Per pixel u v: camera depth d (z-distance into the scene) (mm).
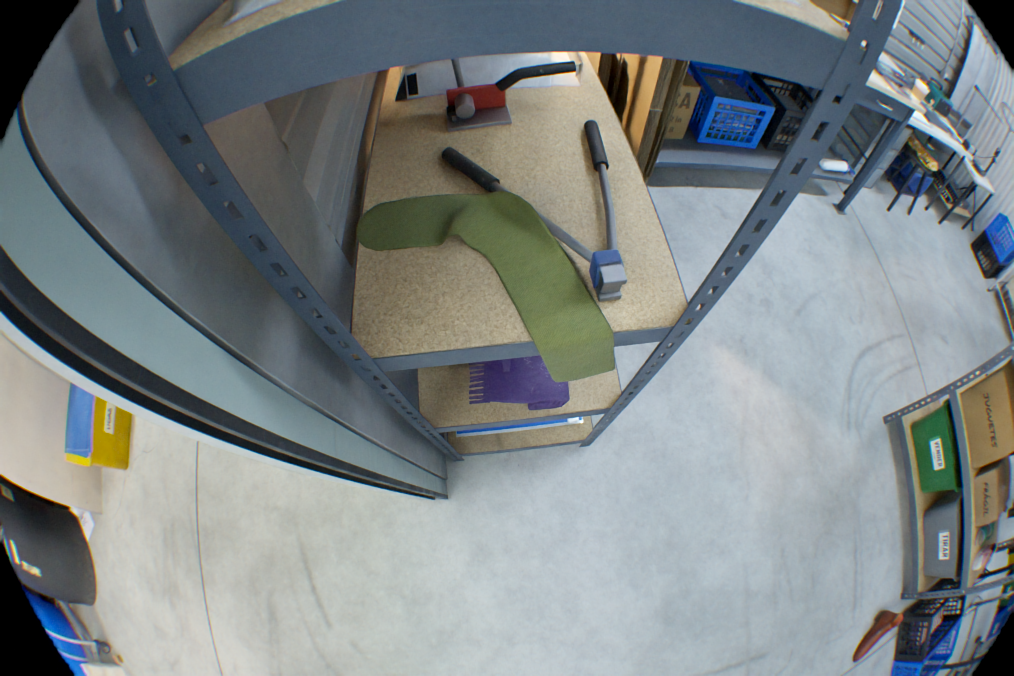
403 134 649
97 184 121
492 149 628
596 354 539
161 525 1131
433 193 590
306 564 1146
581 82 717
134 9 67
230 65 134
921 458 1102
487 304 516
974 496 724
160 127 144
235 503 1209
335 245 536
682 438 1340
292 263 291
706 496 1258
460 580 1155
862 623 982
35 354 108
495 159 619
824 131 211
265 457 389
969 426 819
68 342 110
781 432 1339
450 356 506
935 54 1102
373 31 145
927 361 1449
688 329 514
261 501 1222
